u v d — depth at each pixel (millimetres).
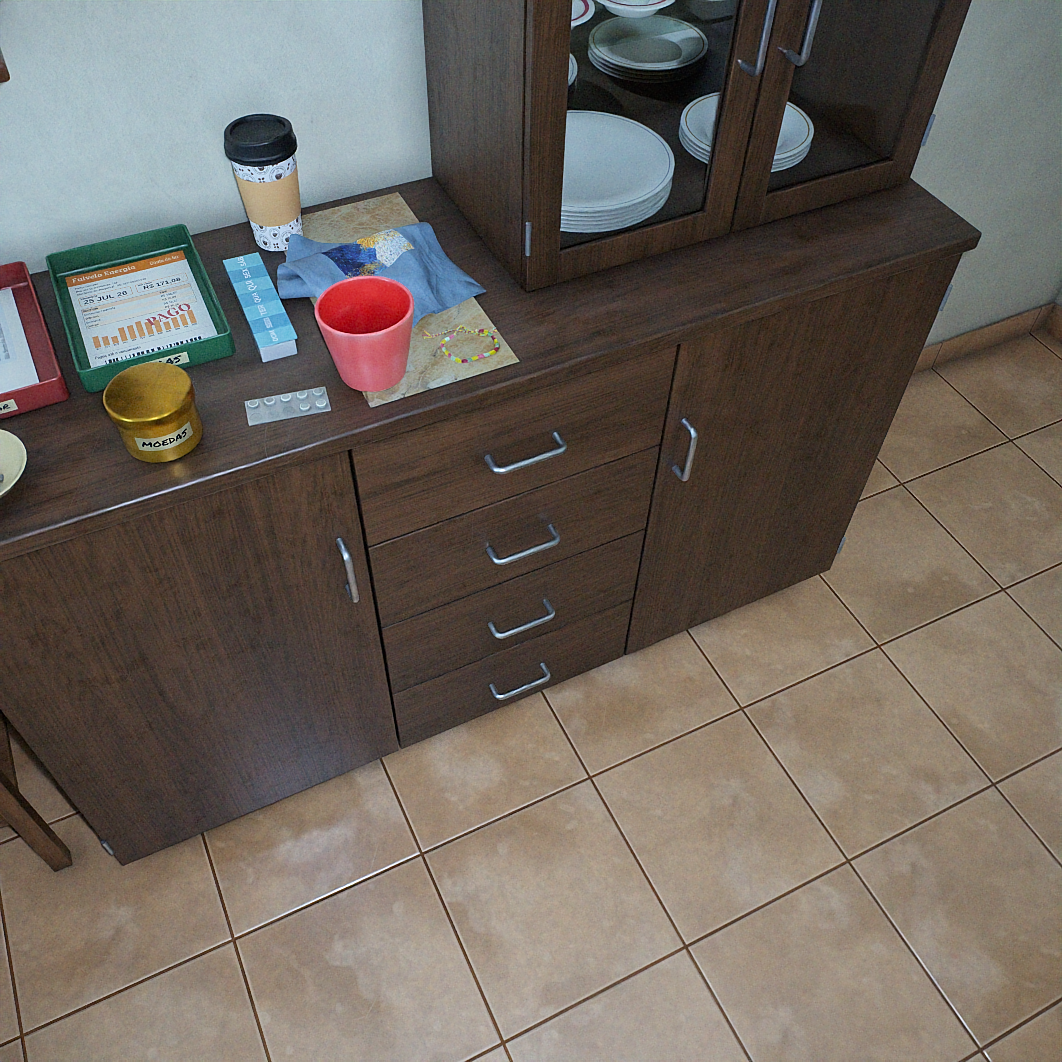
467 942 1592
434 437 1192
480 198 1301
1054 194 2202
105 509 1038
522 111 1100
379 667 1499
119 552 1098
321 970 1561
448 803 1739
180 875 1650
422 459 1210
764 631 1978
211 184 1324
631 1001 1541
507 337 1221
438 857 1678
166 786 1471
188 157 1284
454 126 1300
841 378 1499
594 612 1674
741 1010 1536
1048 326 2569
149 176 1279
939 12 1251
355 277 1133
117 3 1124
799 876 1669
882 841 1710
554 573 1530
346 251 1286
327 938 1592
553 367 1189
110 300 1244
